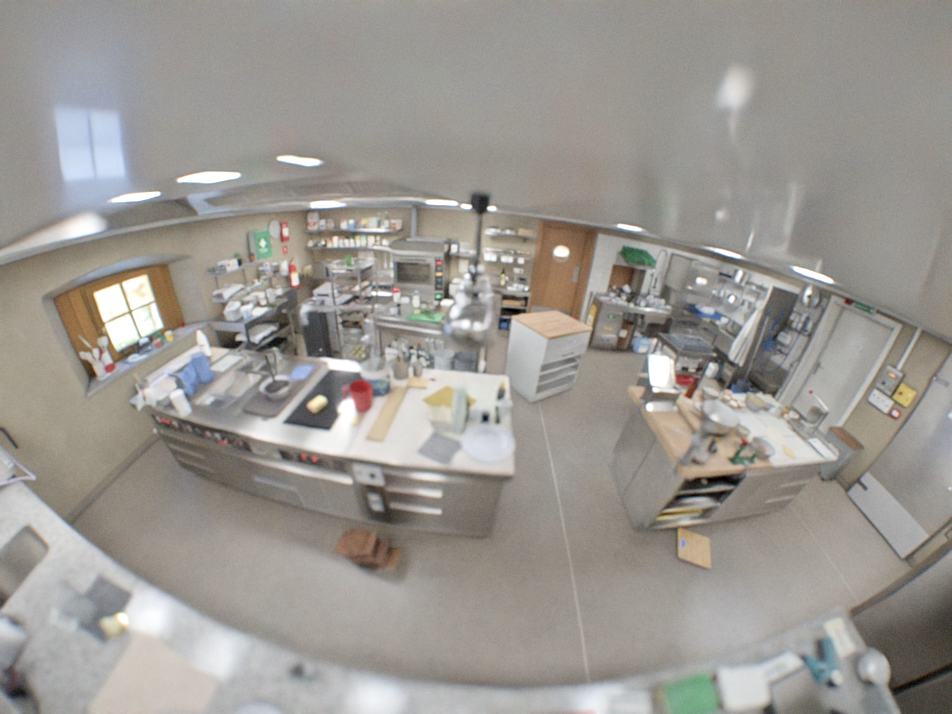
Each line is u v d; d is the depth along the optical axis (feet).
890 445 5.037
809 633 1.814
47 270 3.223
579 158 0.910
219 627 1.970
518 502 7.280
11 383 2.521
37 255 2.895
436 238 15.065
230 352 7.323
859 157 0.226
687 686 1.650
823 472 7.209
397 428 5.418
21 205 0.410
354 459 4.706
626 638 4.156
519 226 15.420
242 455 5.379
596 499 7.399
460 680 3.582
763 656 1.803
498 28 0.245
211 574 4.283
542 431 9.906
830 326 8.455
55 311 3.839
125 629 1.462
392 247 13.735
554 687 3.472
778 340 10.794
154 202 5.008
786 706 1.136
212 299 9.344
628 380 13.483
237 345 10.152
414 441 5.159
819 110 0.190
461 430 5.380
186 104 0.326
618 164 0.879
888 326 5.818
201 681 1.423
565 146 0.782
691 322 15.075
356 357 11.549
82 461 4.298
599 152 0.777
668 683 1.721
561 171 1.233
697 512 6.095
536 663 3.874
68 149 0.272
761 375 11.580
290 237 13.979
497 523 6.683
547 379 11.228
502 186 2.295
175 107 0.321
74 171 0.397
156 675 1.256
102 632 1.282
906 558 3.434
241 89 0.337
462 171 1.584
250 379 6.561
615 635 4.239
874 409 5.982
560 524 6.699
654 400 6.534
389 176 1.916
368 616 4.426
